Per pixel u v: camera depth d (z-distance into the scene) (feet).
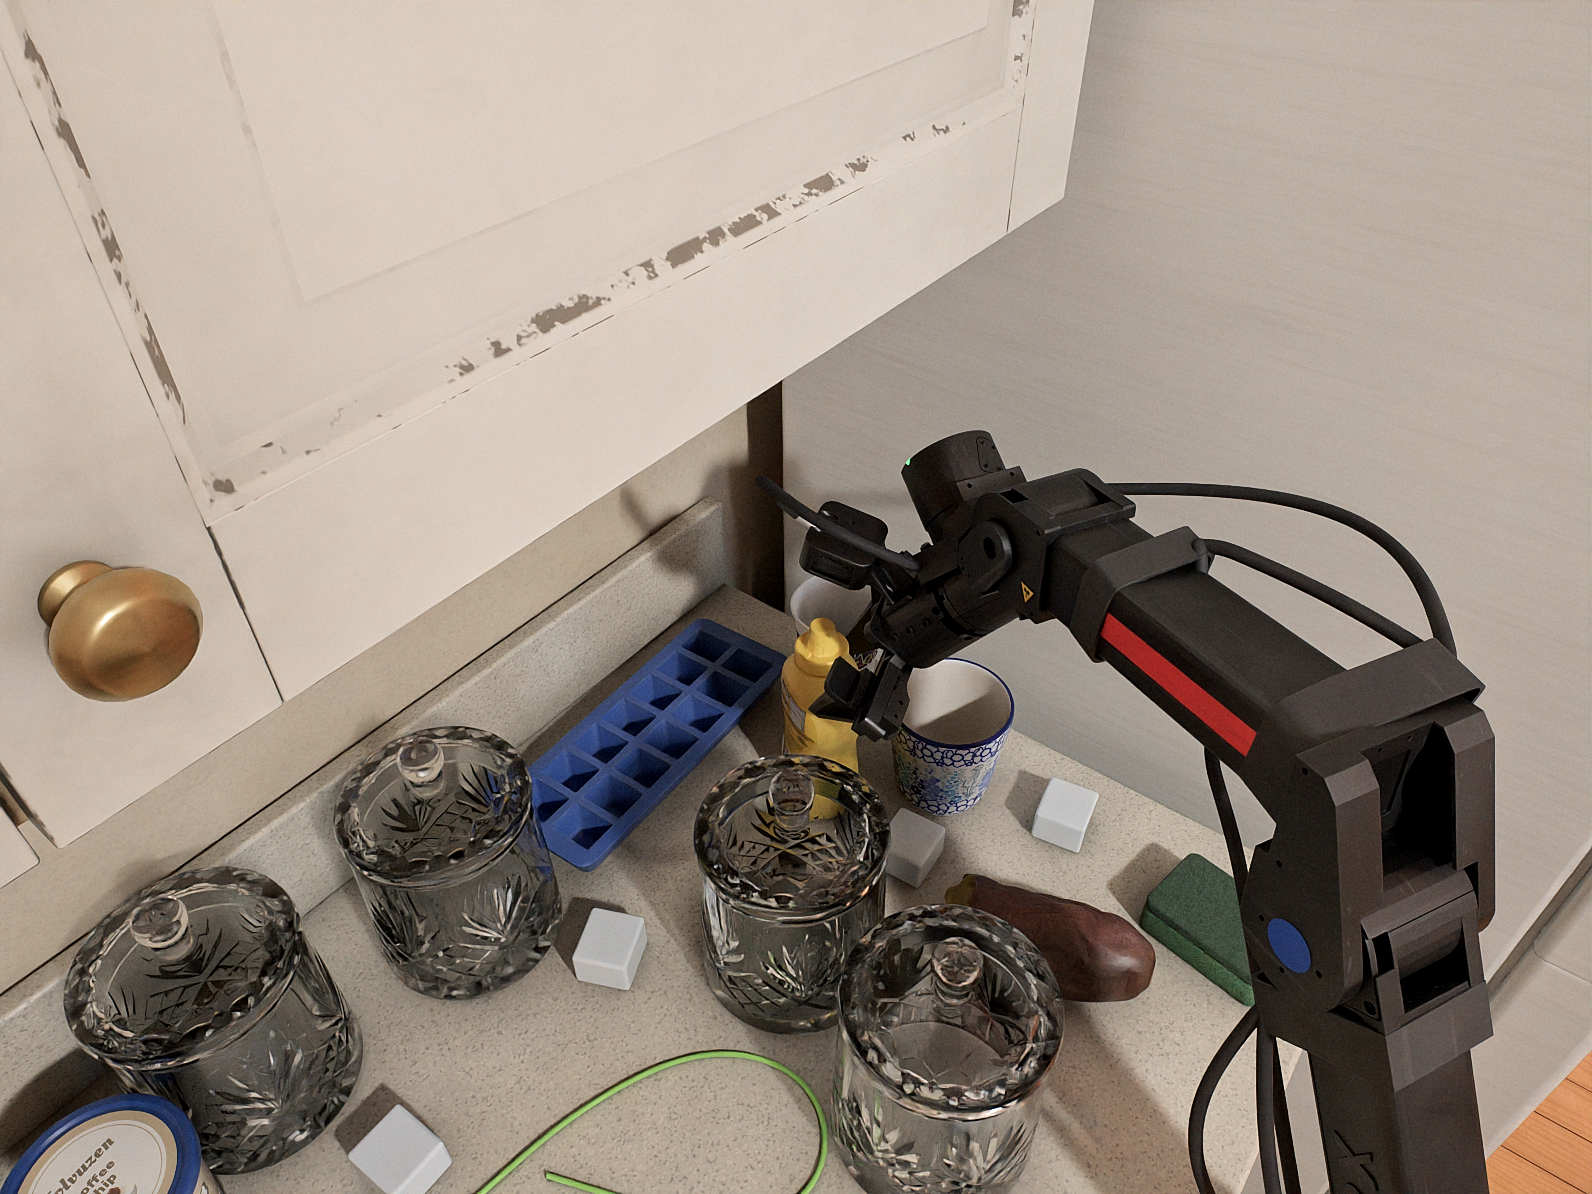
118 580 0.838
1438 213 1.924
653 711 3.036
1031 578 1.948
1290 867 1.458
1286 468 2.346
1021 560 1.963
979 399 2.744
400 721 2.701
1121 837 2.848
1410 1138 1.501
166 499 0.932
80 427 0.853
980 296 2.585
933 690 2.940
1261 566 1.707
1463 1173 1.544
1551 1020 2.675
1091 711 3.075
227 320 0.932
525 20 1.032
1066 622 1.905
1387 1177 1.527
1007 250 2.478
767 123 1.376
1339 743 1.405
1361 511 2.295
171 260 0.880
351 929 2.634
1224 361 2.305
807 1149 2.252
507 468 1.242
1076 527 1.891
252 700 1.086
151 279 0.876
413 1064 2.383
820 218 1.535
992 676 2.847
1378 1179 1.545
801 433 3.197
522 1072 2.371
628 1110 2.311
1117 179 2.240
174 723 1.025
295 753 2.534
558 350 1.233
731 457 3.488
